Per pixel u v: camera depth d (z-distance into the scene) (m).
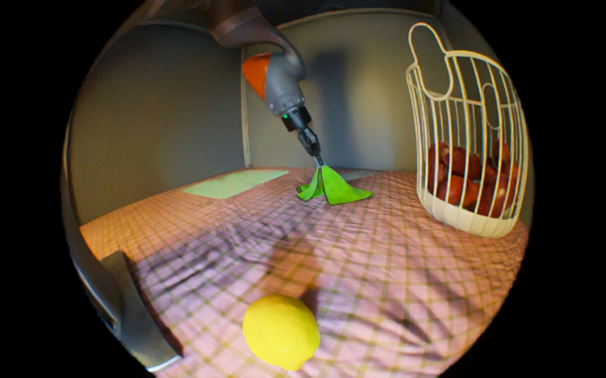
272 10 1.433
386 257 0.225
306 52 0.849
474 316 0.055
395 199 0.446
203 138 0.896
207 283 0.190
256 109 1.111
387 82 0.709
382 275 0.190
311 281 0.201
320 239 0.299
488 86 0.232
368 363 0.076
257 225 0.365
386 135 0.795
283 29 0.850
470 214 0.180
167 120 0.668
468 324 0.052
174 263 0.220
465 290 0.104
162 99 0.610
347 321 0.133
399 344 0.085
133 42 0.286
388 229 0.301
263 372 0.076
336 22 0.698
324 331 0.124
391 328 0.108
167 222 0.373
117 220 0.349
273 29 0.301
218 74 0.896
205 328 0.117
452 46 0.387
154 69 0.504
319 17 0.706
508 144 0.200
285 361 0.072
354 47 0.719
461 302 0.091
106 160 0.384
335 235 0.307
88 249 0.071
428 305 0.117
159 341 0.068
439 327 0.080
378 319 0.125
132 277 0.154
